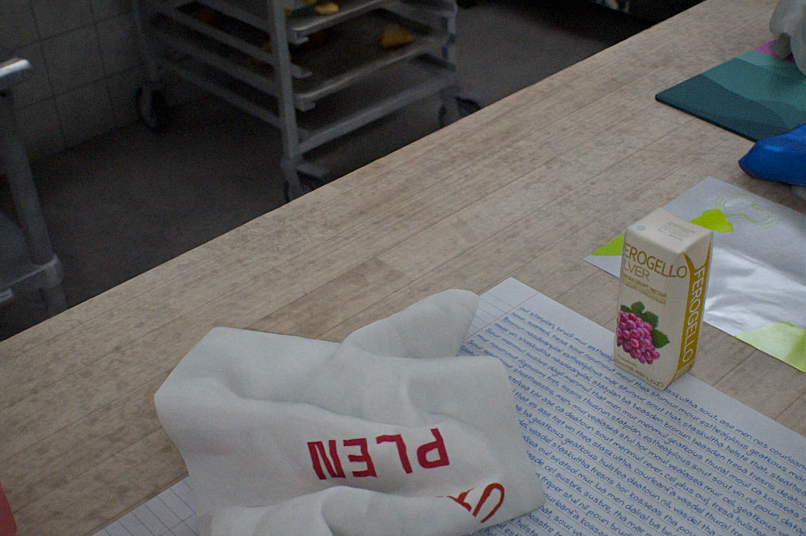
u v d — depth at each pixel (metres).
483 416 0.609
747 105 0.952
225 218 2.514
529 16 3.432
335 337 0.712
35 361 0.704
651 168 0.876
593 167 0.881
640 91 0.990
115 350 0.710
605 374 0.672
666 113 0.953
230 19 2.763
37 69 2.678
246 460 0.579
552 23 3.379
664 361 0.642
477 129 0.942
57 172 2.723
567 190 0.853
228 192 2.610
